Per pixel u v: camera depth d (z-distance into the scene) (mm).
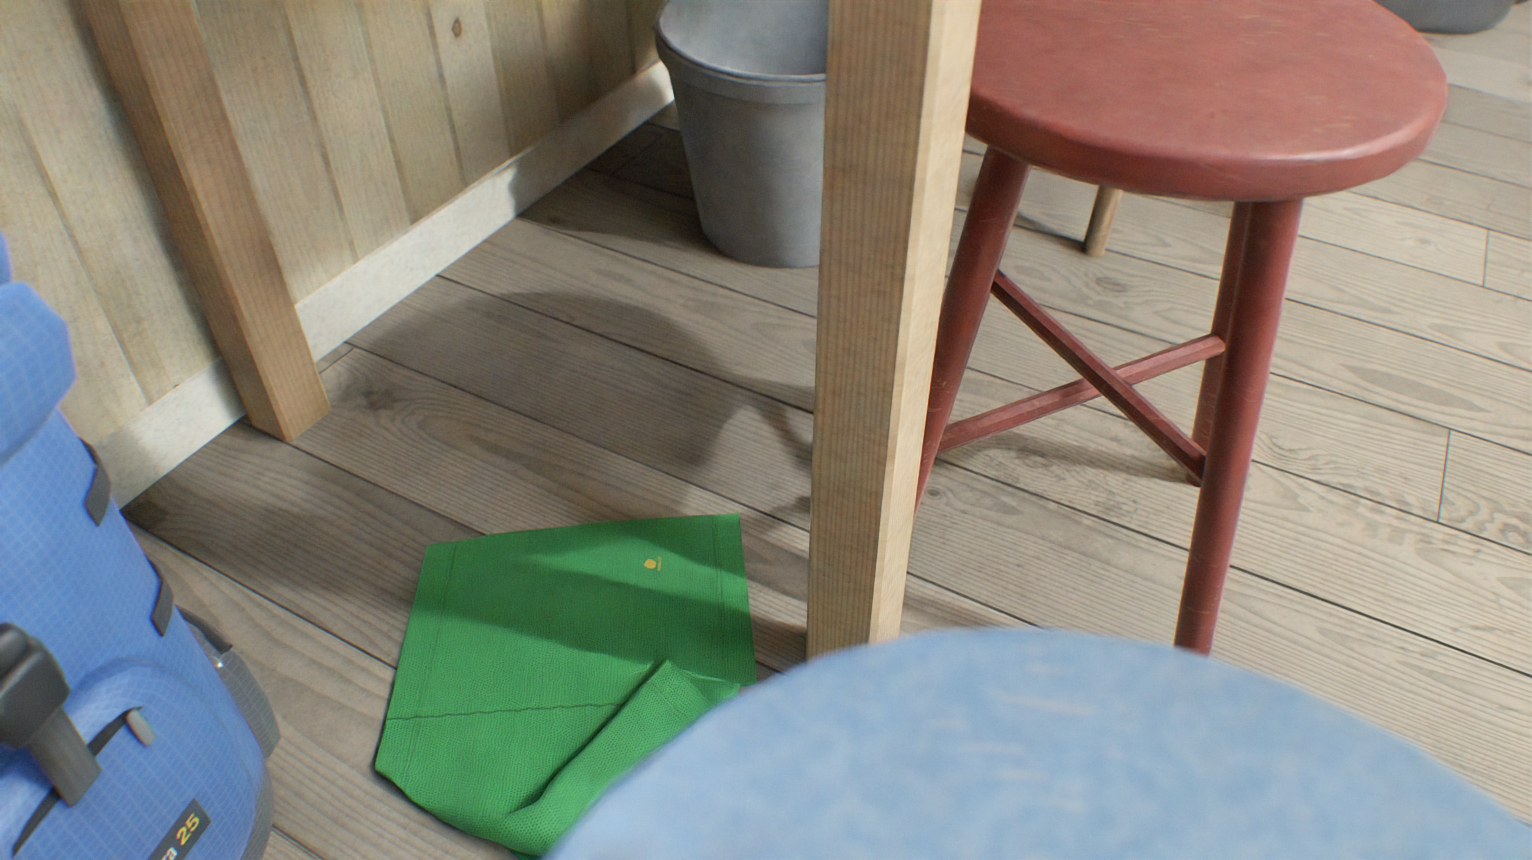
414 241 1190
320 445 1031
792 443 1034
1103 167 549
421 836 746
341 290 1120
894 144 511
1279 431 1047
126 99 818
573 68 1348
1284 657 855
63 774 494
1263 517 964
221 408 1035
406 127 1136
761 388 1093
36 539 490
